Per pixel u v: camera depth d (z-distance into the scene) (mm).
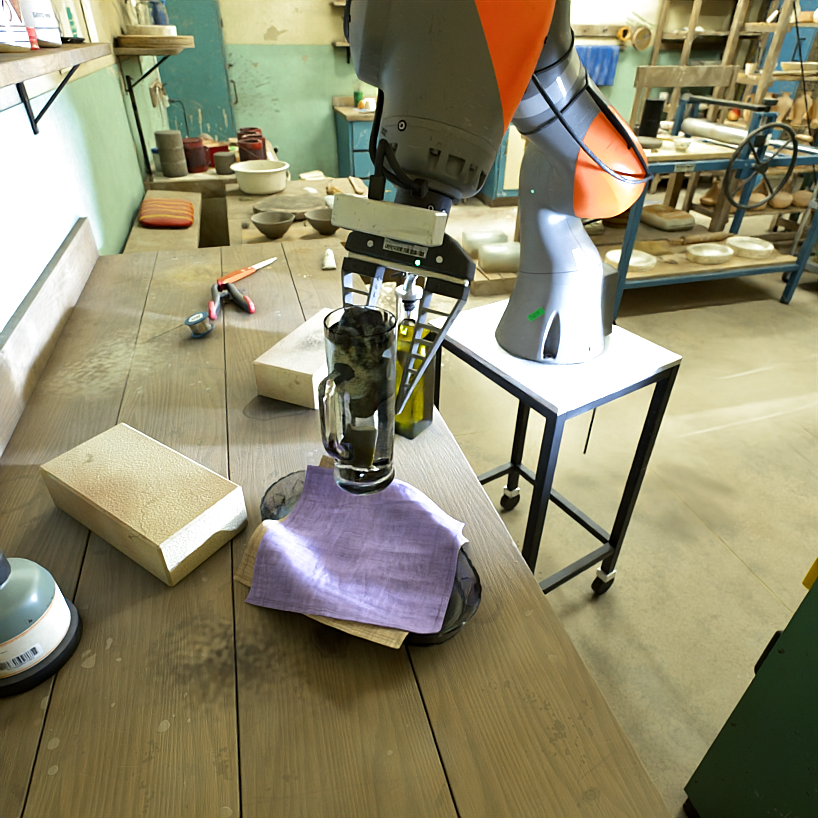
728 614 1585
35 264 1081
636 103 3133
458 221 4745
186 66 3740
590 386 1103
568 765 470
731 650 1493
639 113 5596
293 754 474
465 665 542
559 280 1110
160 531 594
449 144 447
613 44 5193
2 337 876
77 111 1553
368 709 506
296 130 4853
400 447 821
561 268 1104
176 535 592
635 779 462
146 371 991
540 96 862
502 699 515
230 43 4400
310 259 1473
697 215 4983
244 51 4450
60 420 867
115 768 464
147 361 1020
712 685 1413
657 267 3146
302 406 906
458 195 488
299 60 4583
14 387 866
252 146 2547
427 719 500
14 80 634
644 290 3541
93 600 598
